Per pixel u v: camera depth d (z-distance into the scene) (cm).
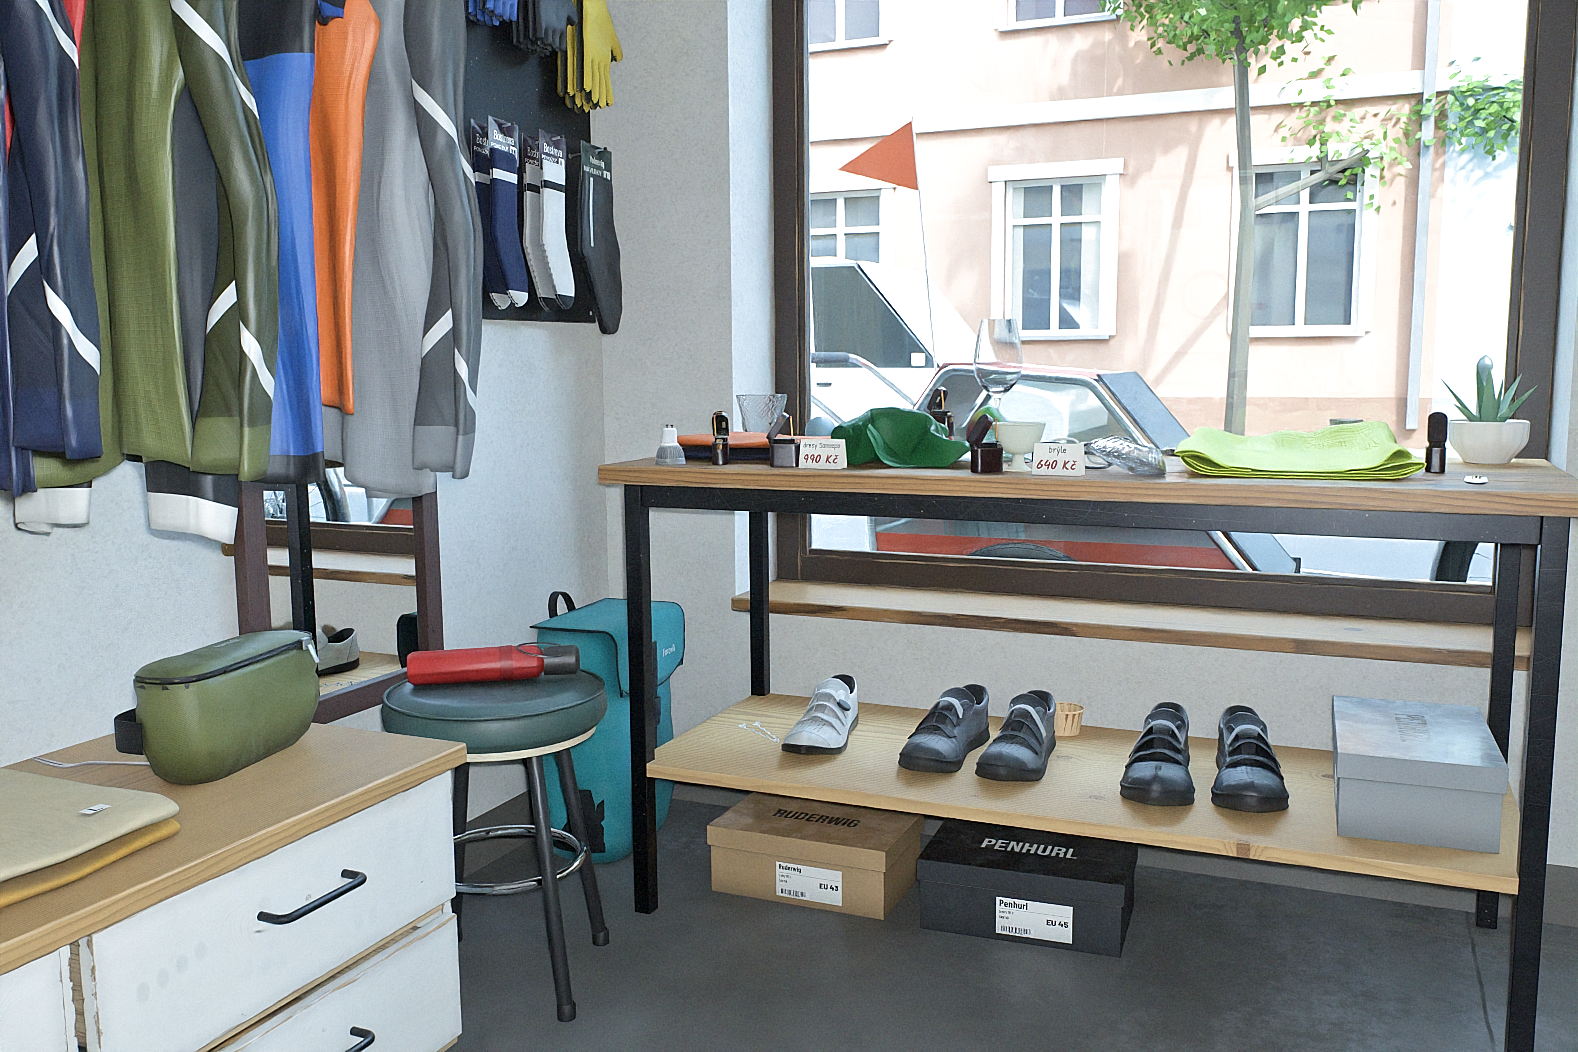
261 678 151.6
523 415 246.0
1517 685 210.8
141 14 110.5
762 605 256.2
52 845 118.0
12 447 101.3
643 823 217.4
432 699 181.8
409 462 147.4
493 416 237.5
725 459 206.6
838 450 197.1
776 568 283.6
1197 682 230.9
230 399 114.3
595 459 270.1
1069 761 215.3
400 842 152.3
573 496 263.1
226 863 126.6
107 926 114.8
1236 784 188.4
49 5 97.0
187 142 124.3
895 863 220.9
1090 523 182.3
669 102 257.8
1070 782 204.7
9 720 153.8
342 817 141.1
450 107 139.7
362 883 141.3
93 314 99.3
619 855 241.1
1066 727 229.1
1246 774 190.8
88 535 162.3
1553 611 160.6
